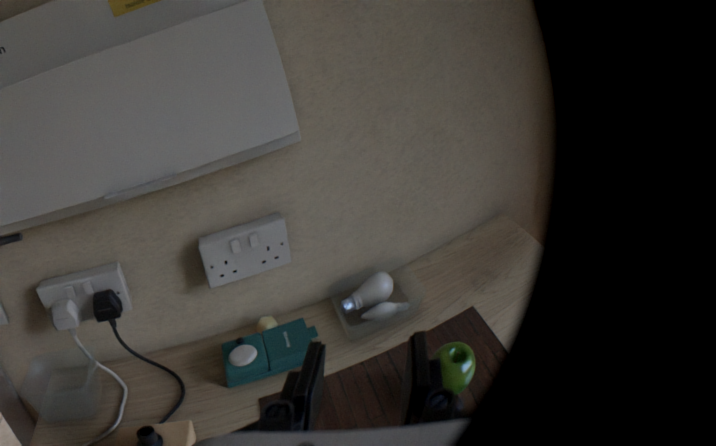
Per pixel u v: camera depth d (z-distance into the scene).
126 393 0.721
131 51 0.583
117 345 0.827
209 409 0.606
